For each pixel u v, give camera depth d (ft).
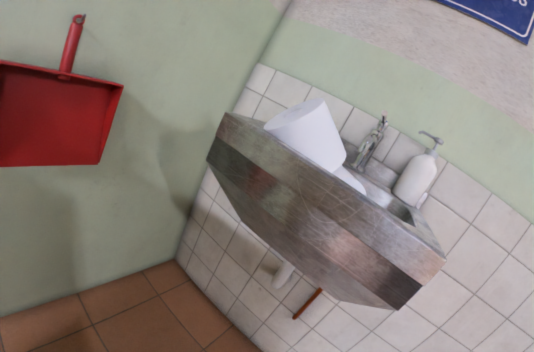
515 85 1.302
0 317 1.194
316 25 2.134
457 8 1.438
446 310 1.643
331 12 2.043
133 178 2.039
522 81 1.263
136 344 1.964
